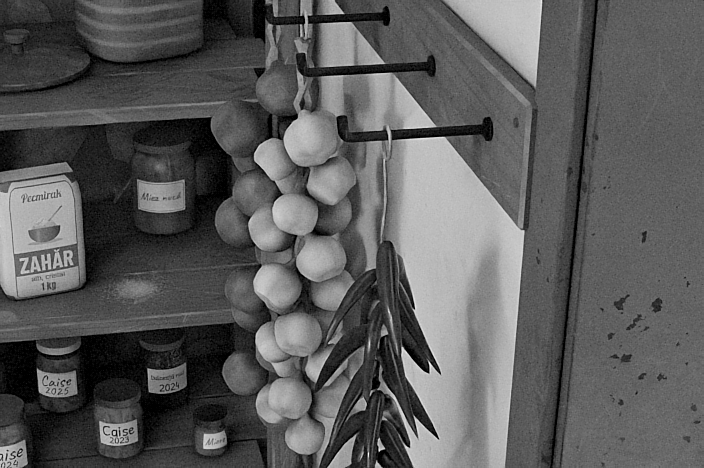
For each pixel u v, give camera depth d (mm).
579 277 938
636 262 943
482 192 1128
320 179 1313
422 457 1378
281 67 1413
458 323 1222
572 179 918
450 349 1253
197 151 2112
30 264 1776
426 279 1313
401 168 1370
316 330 1372
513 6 1021
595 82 884
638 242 936
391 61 1299
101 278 1859
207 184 2131
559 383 986
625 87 885
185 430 2043
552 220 945
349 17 1288
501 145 1014
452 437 1268
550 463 1014
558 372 981
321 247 1337
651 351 978
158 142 1937
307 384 1438
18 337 1735
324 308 1392
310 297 1536
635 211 926
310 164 1301
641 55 878
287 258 1480
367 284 1061
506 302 1091
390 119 1396
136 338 2208
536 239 979
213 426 1956
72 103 1653
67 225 1778
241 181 1464
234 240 1514
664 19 871
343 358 1109
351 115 1563
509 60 1039
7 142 2024
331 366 1116
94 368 2195
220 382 2168
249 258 1927
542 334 982
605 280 943
